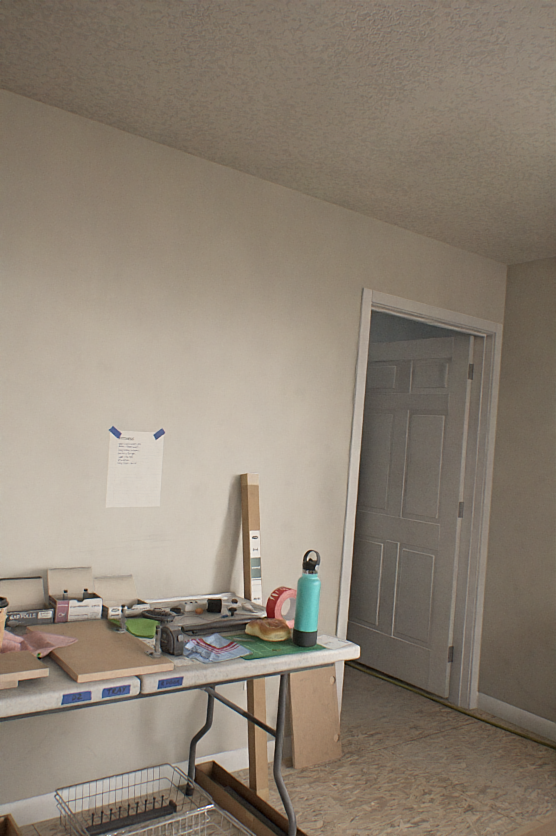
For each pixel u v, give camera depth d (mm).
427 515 4031
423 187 2836
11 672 1629
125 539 2564
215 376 2775
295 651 2084
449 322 3600
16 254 2308
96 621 2181
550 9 1653
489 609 3795
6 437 2304
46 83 2209
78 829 2166
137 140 2552
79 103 2330
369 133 2386
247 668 1952
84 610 2249
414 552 4084
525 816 2675
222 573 2817
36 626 2077
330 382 3132
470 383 3904
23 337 2328
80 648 1905
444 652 3861
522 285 3789
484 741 3354
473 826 2574
